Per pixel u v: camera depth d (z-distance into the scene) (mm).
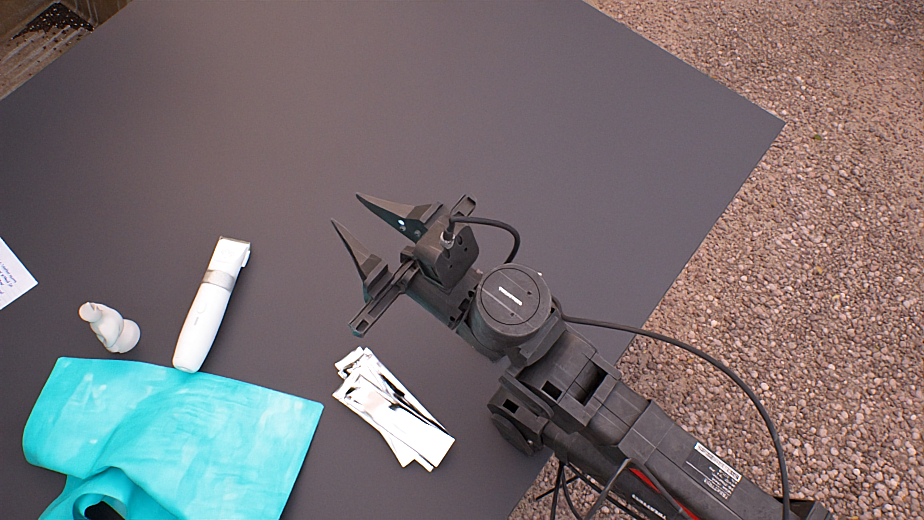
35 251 920
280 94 1032
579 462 711
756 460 1686
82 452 790
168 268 918
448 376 876
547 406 606
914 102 2124
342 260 932
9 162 970
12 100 1009
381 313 635
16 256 916
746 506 581
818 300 1861
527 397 611
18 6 1673
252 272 920
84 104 1011
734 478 588
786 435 1713
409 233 682
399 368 877
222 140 997
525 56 1077
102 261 918
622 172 1002
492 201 976
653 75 1072
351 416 852
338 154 996
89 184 961
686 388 1752
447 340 894
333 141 1004
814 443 1712
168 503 746
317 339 888
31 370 859
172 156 984
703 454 593
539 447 753
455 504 817
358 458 833
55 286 902
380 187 977
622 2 2234
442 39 1083
